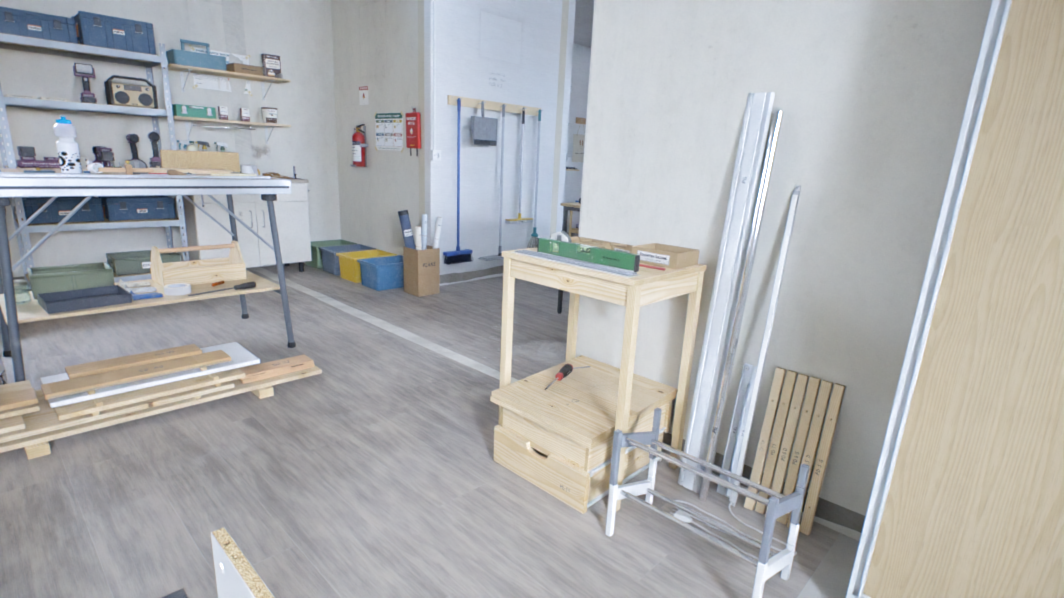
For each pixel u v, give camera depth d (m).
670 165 1.895
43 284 2.513
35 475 1.768
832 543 1.633
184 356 2.358
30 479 1.746
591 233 2.176
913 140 1.410
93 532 1.526
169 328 3.210
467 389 2.579
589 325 2.254
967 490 1.183
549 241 1.849
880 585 1.309
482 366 2.867
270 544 1.514
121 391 2.073
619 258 1.667
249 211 4.361
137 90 3.770
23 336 2.969
